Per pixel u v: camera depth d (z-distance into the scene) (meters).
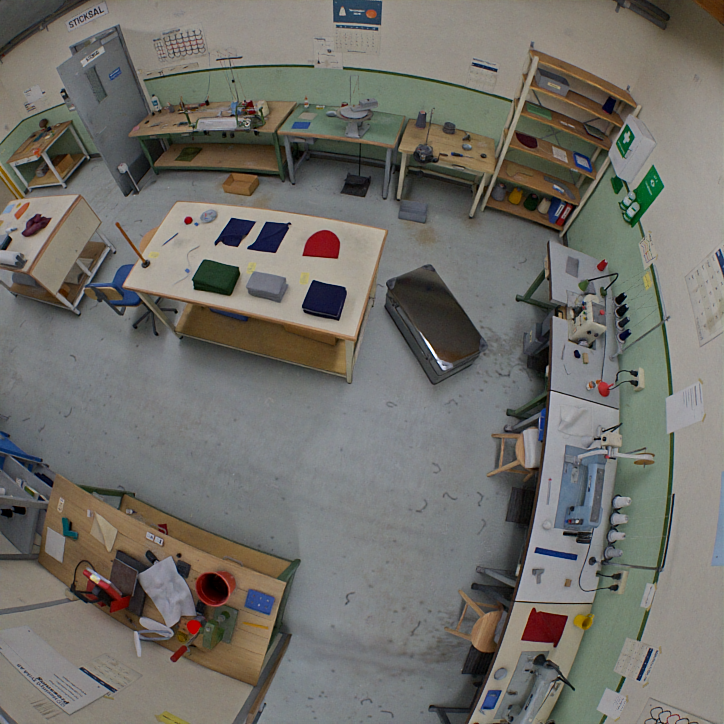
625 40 1.301
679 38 0.818
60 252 2.406
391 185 3.501
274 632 1.851
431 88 2.544
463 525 2.327
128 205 3.508
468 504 2.381
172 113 3.053
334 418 2.615
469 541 2.283
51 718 0.382
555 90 1.931
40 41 1.749
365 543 2.293
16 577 1.057
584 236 2.798
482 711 1.222
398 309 2.683
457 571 2.206
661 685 0.629
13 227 2.347
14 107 2.710
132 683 0.858
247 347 2.632
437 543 2.285
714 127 0.881
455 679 1.879
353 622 2.080
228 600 1.394
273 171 3.405
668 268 1.548
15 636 0.644
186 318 2.727
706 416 1.105
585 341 2.006
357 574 2.212
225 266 1.964
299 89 2.845
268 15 2.049
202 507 2.363
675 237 1.466
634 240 1.950
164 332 2.873
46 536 1.427
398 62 2.370
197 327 2.696
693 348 1.281
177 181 3.614
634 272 1.942
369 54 2.347
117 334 2.872
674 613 0.841
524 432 2.080
